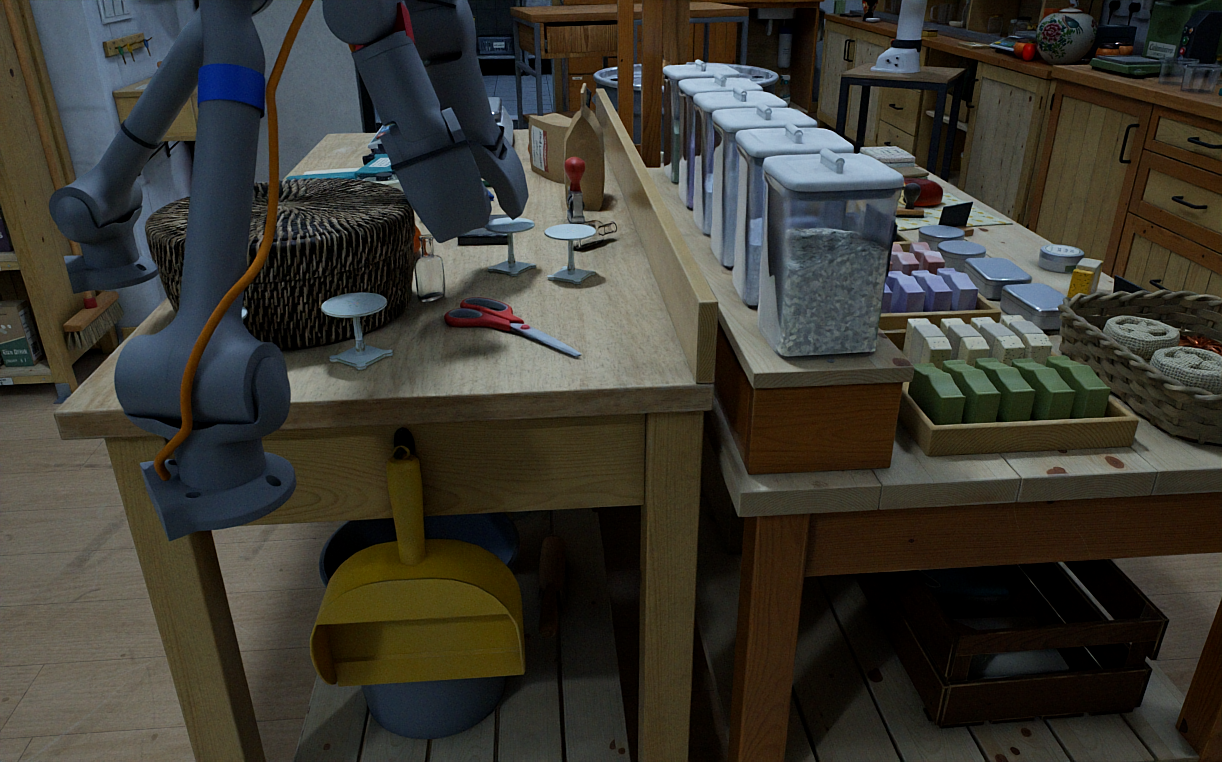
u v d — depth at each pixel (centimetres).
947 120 465.3
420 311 112.0
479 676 112.4
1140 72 312.3
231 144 70.1
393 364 98.2
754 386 90.6
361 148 198.9
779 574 102.4
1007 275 141.0
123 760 160.5
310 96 383.5
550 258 130.1
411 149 96.0
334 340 102.9
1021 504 102.8
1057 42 369.8
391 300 106.9
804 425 94.1
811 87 674.2
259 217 103.5
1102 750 123.4
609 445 100.1
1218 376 103.3
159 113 112.3
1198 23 304.4
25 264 268.3
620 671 178.8
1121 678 125.6
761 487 94.3
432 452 98.7
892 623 139.4
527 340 103.8
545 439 99.1
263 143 390.2
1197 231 278.4
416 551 99.1
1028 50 388.0
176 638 104.3
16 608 197.2
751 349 94.9
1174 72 316.3
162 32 332.2
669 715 115.9
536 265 127.4
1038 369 104.2
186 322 69.0
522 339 104.0
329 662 107.3
